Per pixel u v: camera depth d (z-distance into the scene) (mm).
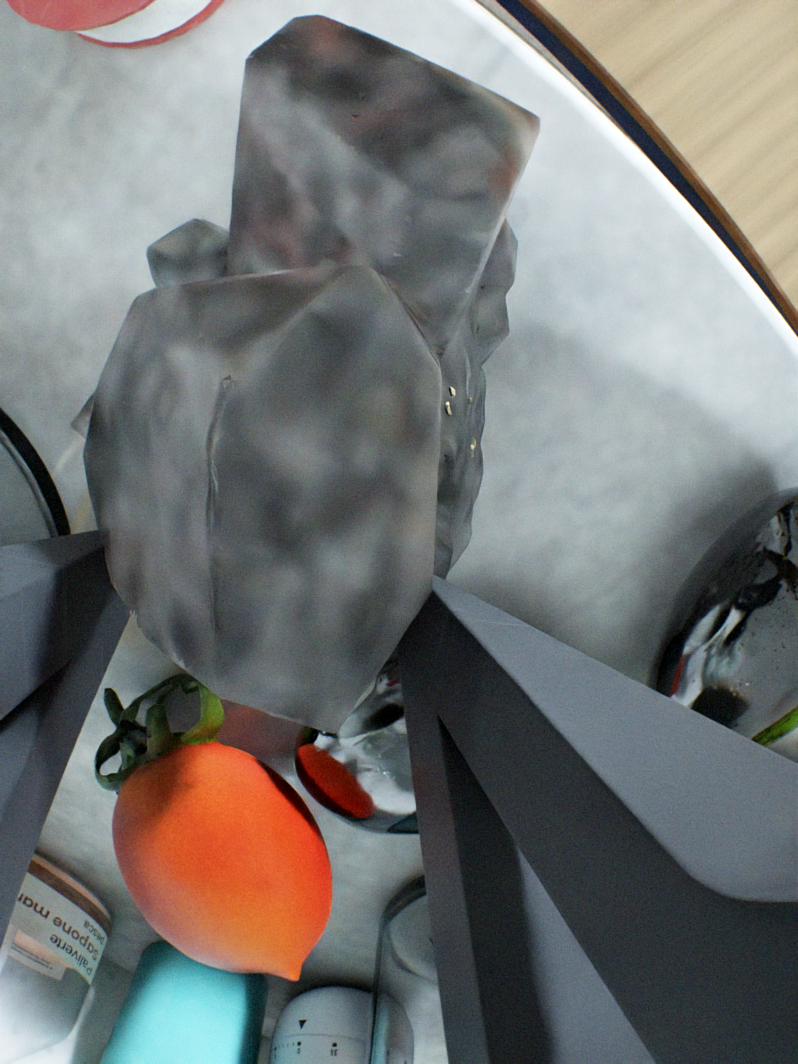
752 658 147
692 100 226
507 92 133
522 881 54
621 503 170
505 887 54
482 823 58
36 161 142
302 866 164
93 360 163
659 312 150
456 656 63
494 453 167
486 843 57
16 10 103
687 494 168
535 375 159
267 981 277
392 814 170
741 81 219
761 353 152
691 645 154
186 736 186
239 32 129
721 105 225
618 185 139
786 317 279
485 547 177
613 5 212
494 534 176
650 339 153
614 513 171
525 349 156
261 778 179
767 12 204
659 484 167
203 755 180
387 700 164
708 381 156
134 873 158
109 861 246
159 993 237
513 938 50
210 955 153
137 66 132
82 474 176
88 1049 248
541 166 139
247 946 151
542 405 161
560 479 169
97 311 158
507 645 58
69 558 59
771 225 243
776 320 149
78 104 136
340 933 253
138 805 165
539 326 154
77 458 174
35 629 52
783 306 265
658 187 139
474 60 130
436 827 61
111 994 282
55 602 56
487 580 181
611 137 135
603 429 163
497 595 183
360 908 244
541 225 145
